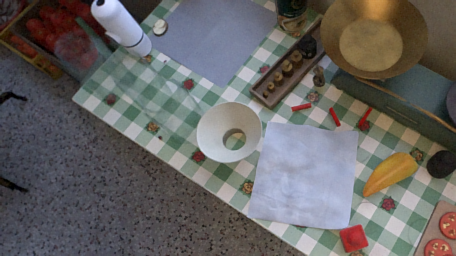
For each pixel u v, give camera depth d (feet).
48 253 4.630
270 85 2.351
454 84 1.986
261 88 2.433
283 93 2.370
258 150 2.315
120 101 2.436
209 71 2.497
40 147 5.096
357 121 2.371
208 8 2.666
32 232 4.717
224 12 2.648
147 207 4.811
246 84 2.465
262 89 2.430
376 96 2.203
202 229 4.714
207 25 2.617
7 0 5.586
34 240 4.684
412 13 1.990
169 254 4.618
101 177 4.947
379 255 2.106
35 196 4.871
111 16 2.090
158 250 4.634
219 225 4.728
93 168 4.989
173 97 2.441
